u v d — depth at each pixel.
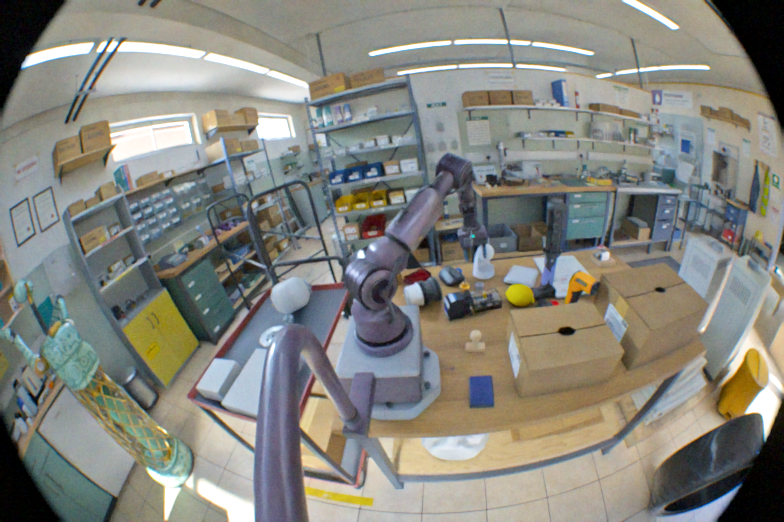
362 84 1.867
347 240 2.606
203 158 2.588
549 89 1.877
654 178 1.819
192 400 0.580
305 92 4.263
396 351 0.476
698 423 0.425
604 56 2.168
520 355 0.500
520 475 0.815
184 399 1.468
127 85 1.058
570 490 0.638
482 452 0.846
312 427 0.918
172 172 1.960
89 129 0.803
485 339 0.682
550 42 2.220
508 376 0.552
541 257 1.006
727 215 1.202
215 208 2.865
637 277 0.509
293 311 0.997
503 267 1.000
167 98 1.789
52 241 0.682
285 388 0.129
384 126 2.338
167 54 1.077
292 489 0.077
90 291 1.093
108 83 0.799
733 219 1.070
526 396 0.481
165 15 0.524
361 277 0.424
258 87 3.067
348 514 0.795
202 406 0.590
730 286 0.432
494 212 2.638
